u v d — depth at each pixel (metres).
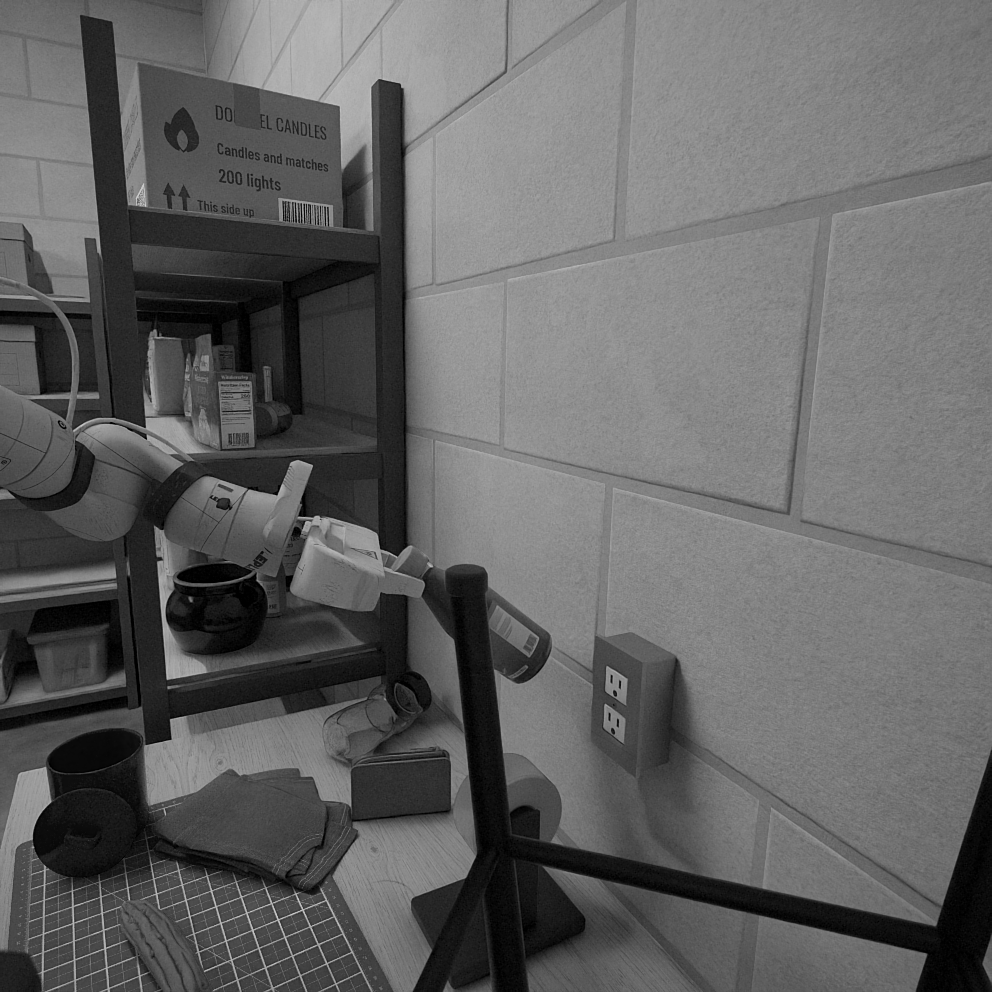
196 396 1.195
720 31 0.535
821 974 0.519
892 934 0.312
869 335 0.447
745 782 0.573
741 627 0.562
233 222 1.019
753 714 0.558
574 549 0.768
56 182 2.828
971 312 0.393
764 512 0.535
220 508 0.620
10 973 0.125
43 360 2.828
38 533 3.019
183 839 0.770
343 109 1.370
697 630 0.607
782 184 0.496
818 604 0.497
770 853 0.554
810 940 0.526
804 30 0.472
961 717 0.415
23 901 0.721
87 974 0.637
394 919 0.709
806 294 0.485
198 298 2.348
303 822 0.821
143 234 0.968
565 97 0.718
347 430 1.466
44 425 0.529
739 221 0.534
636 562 0.674
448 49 0.943
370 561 0.625
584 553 0.752
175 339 1.763
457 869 0.780
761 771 0.555
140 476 0.621
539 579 0.840
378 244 1.126
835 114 0.457
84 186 2.875
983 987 0.282
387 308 1.144
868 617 0.463
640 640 0.663
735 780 0.583
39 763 2.516
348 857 0.796
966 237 0.392
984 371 0.389
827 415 0.478
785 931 0.547
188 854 0.780
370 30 1.201
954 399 0.404
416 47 1.036
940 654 0.423
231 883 0.750
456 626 0.370
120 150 0.932
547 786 0.676
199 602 1.187
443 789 0.871
